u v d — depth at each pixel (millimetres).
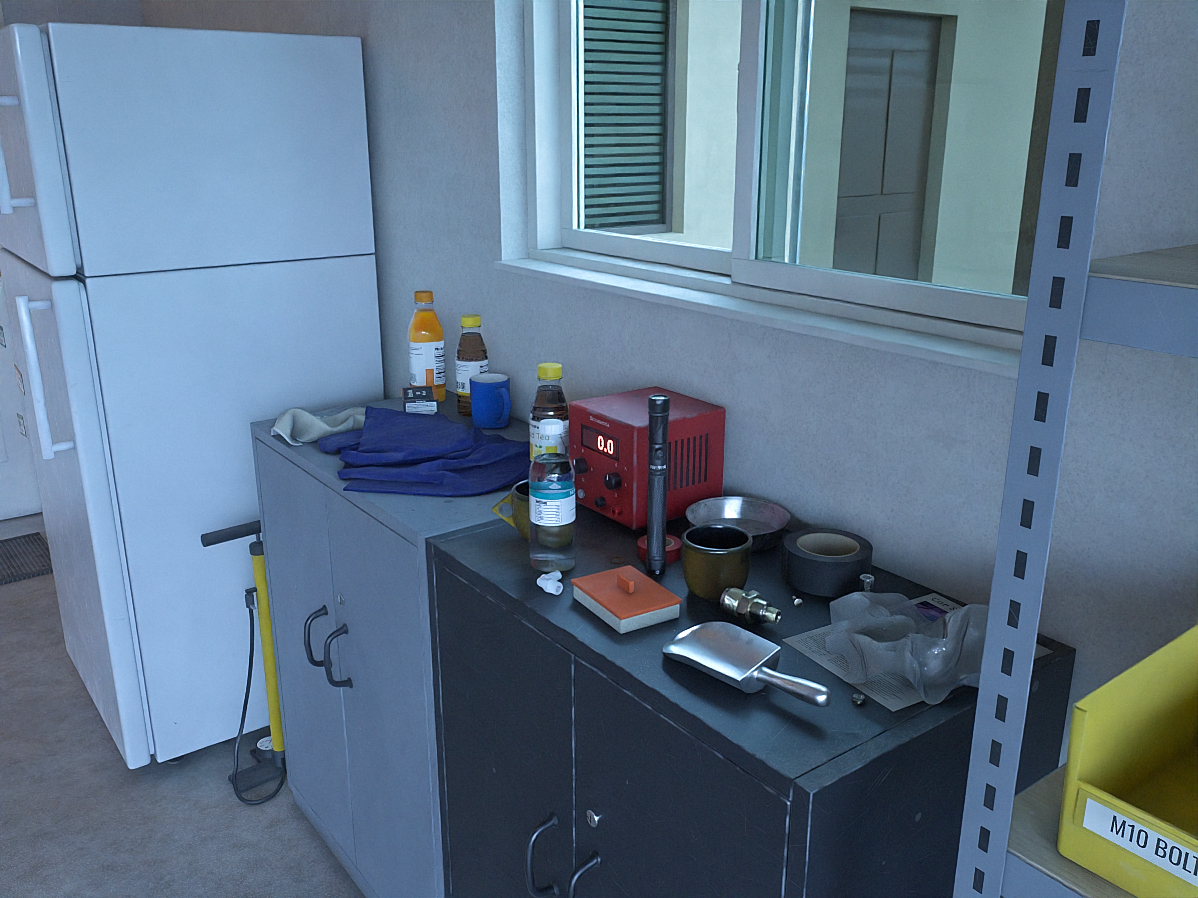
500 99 1977
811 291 1522
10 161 2188
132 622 2334
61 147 2025
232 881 2116
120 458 2221
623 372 1810
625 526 1559
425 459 1819
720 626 1185
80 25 1985
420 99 2212
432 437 1880
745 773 1017
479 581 1402
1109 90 615
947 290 1338
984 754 775
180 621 2388
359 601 1779
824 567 1320
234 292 2281
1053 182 653
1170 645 823
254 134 2225
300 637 2080
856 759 993
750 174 1578
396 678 1706
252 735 2615
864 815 1008
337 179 2358
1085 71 624
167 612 2365
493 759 1467
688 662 1137
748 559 1304
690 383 1671
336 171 2352
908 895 1100
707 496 1583
